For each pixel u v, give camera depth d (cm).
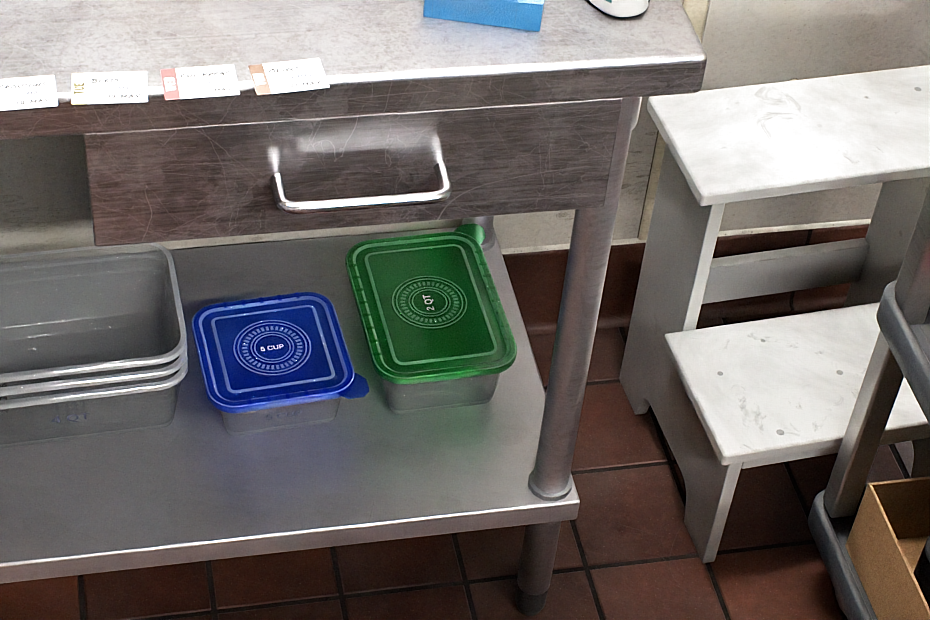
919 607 196.5
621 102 161.1
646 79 158.1
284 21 157.0
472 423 212.6
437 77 153.4
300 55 153.5
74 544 195.6
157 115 150.4
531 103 157.6
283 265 230.1
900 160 213.0
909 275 188.1
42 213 226.9
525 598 219.3
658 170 242.1
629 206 246.2
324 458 207.0
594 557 229.5
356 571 225.3
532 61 155.2
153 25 155.2
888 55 235.8
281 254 231.6
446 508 202.9
